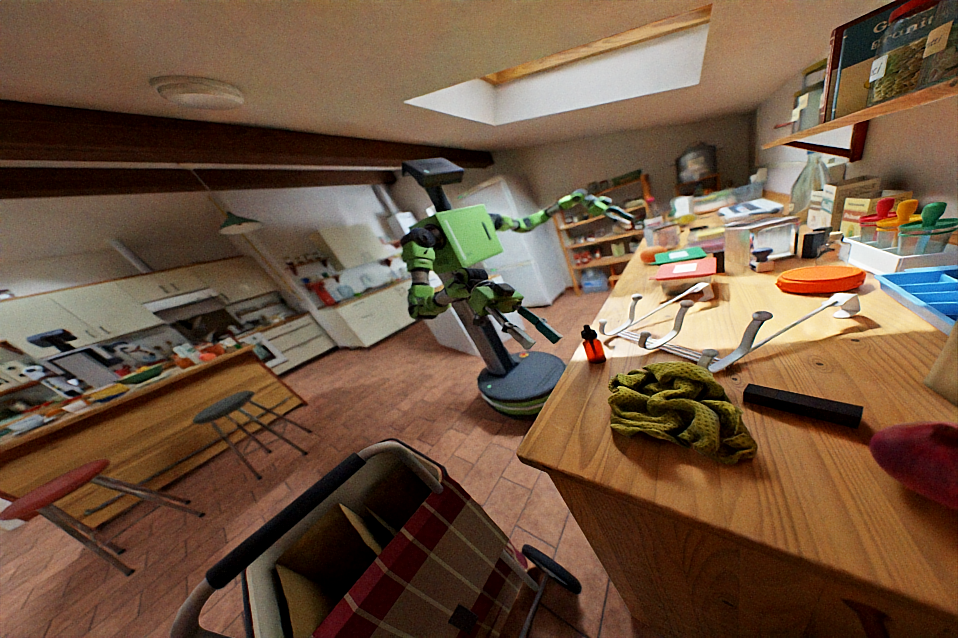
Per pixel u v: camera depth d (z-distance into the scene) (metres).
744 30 0.690
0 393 2.166
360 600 0.341
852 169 0.752
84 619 1.066
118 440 1.634
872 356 0.315
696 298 0.591
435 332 2.737
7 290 2.326
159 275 2.886
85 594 1.179
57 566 1.403
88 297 2.538
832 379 0.302
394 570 0.372
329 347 3.938
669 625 0.515
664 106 1.411
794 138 0.609
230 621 0.895
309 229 3.500
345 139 1.588
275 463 1.695
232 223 2.167
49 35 0.523
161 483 1.751
